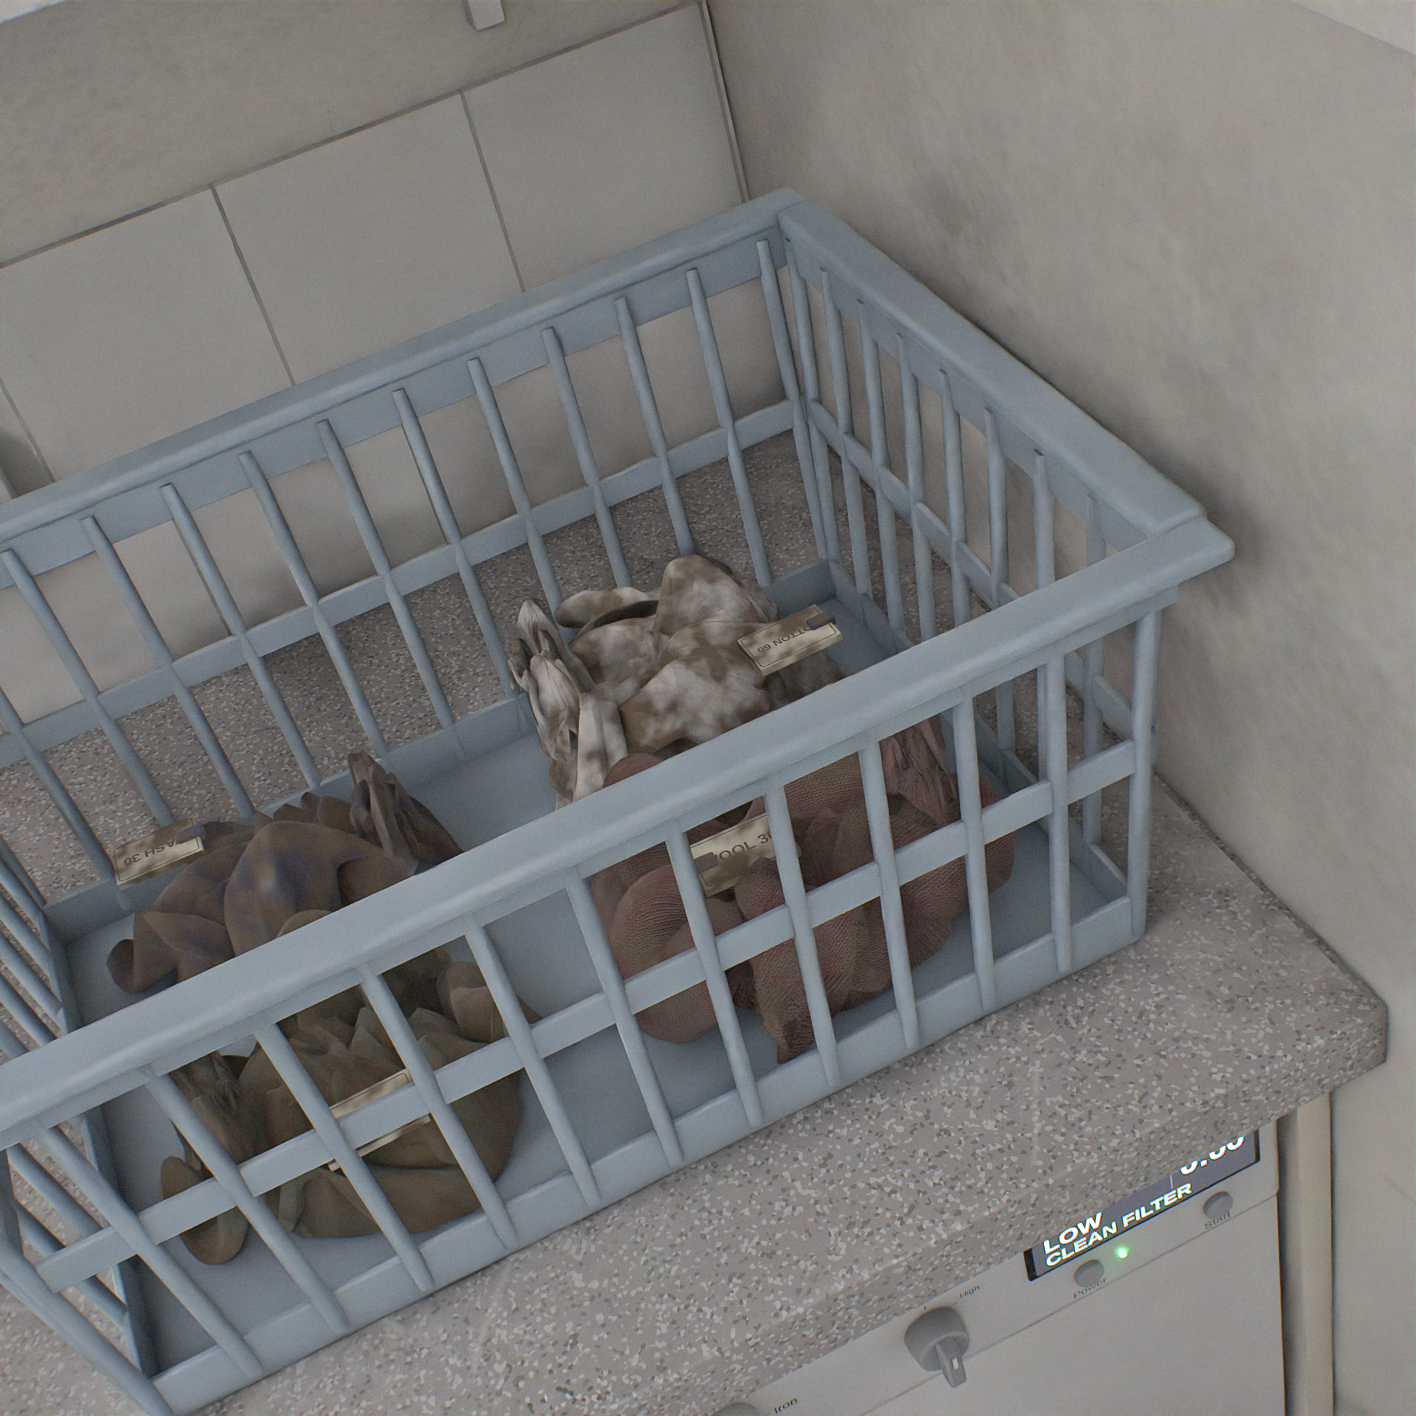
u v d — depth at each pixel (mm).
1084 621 716
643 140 1157
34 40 1002
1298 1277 1045
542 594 1213
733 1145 867
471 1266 838
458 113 1103
